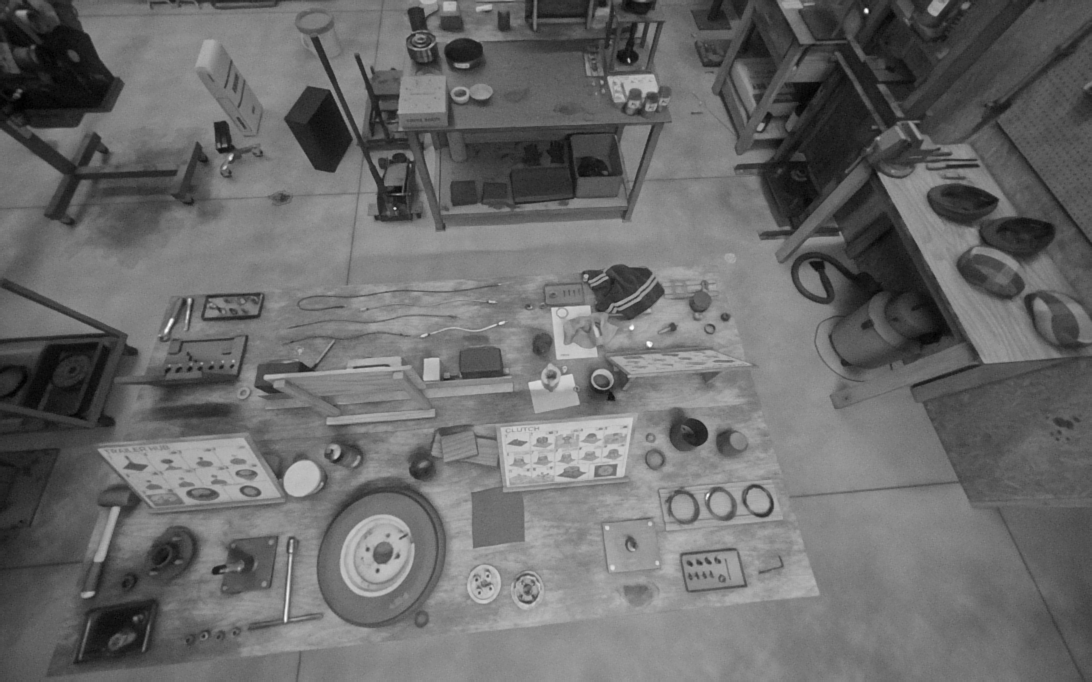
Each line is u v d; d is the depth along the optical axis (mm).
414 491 1372
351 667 1900
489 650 1940
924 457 2368
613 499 1428
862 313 2347
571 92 2303
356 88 3543
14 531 2092
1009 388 2051
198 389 1550
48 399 2215
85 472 2216
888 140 1915
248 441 1232
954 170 2074
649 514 1412
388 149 3257
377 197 2825
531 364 1627
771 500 1426
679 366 1400
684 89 3652
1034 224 1846
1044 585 2114
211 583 1295
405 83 2170
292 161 3178
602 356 1649
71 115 2442
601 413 1553
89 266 2744
